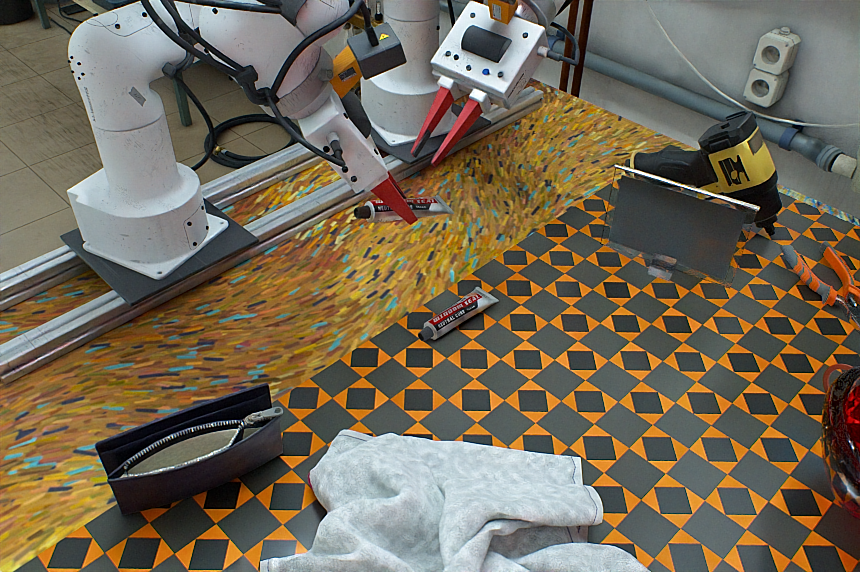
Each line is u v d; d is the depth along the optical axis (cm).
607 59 194.9
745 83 175.0
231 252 97.4
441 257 103.2
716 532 72.9
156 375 86.5
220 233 100.2
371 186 75.8
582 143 126.0
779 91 167.5
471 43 84.5
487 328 93.0
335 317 94.1
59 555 69.9
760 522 73.8
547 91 139.4
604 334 92.6
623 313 95.4
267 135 296.2
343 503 69.9
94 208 91.1
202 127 299.8
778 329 93.8
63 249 98.1
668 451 79.8
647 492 76.0
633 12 187.2
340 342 90.9
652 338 92.2
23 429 80.5
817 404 85.0
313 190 114.4
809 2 157.5
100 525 72.2
